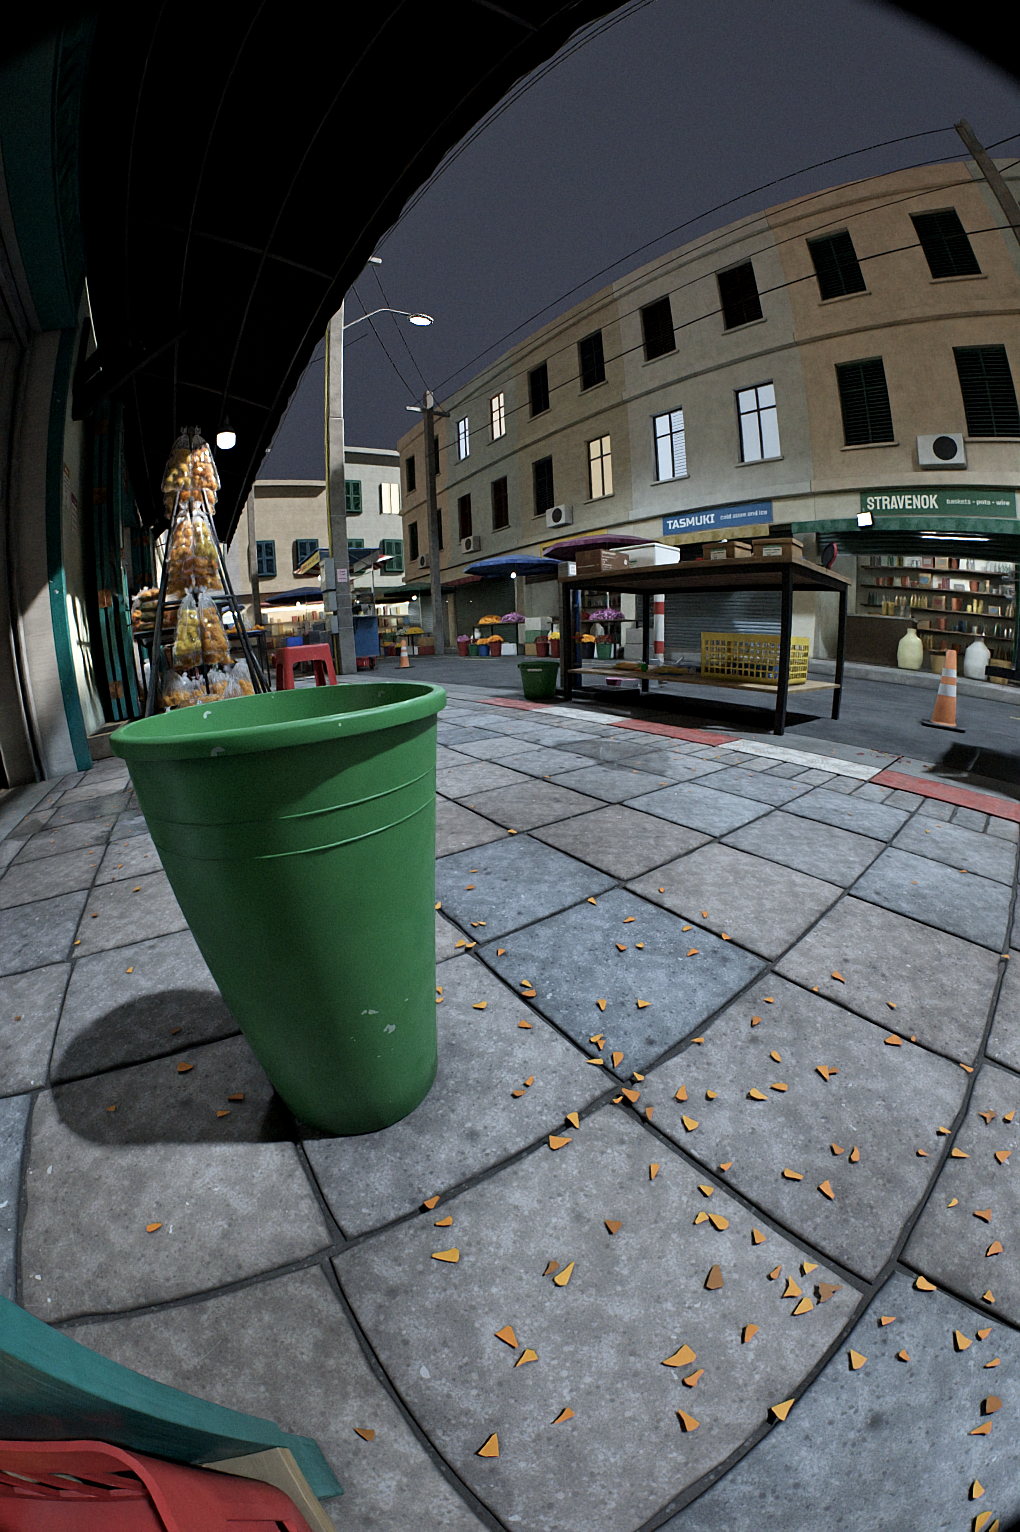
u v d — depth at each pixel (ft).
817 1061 1.383
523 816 3.812
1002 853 2.562
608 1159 1.170
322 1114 1.213
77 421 6.098
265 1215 0.980
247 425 10.673
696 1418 0.463
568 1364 0.637
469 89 1.785
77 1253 0.709
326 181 3.219
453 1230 0.985
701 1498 0.273
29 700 5.540
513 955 2.152
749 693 11.189
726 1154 1.127
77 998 1.725
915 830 3.095
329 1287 0.812
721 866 2.839
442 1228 0.990
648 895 2.581
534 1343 0.693
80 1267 0.673
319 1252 0.910
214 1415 0.269
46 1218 0.768
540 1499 0.330
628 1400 0.536
